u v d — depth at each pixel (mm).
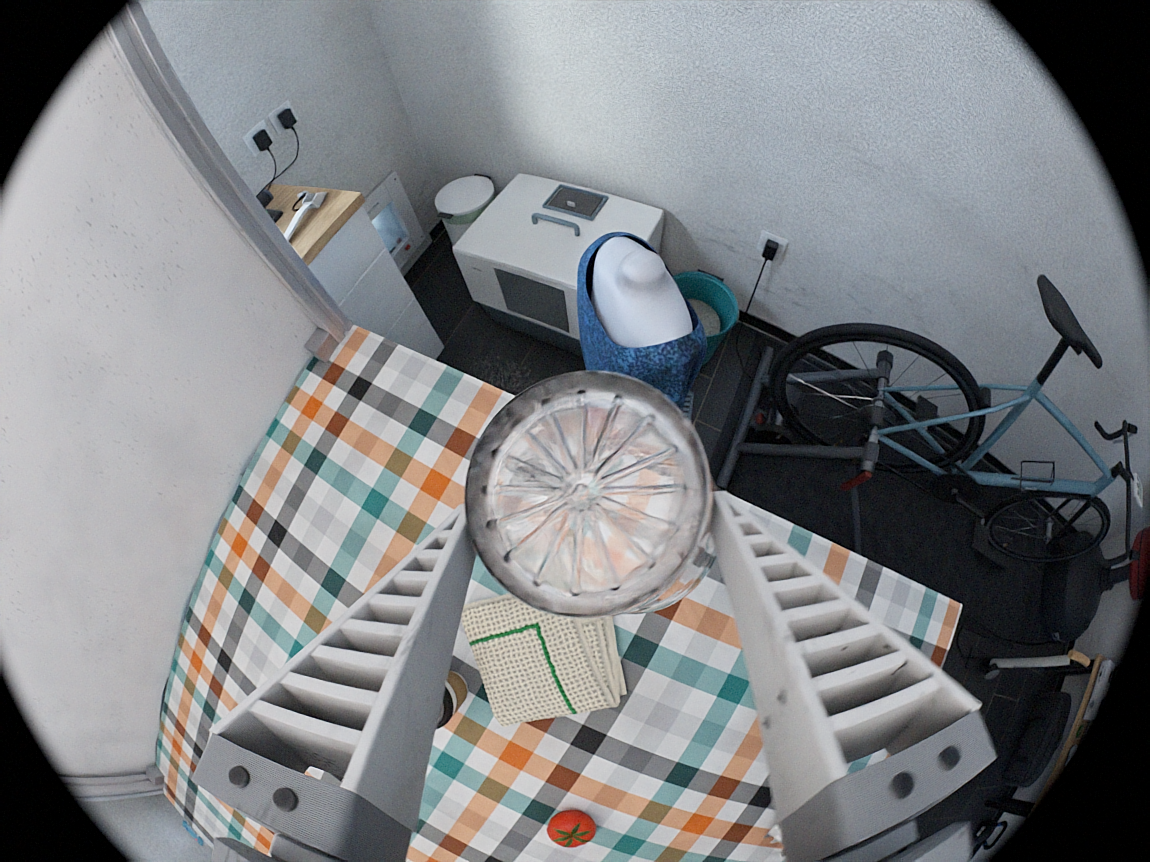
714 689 442
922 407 1021
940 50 312
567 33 784
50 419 229
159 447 425
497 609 487
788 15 488
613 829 382
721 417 1406
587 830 356
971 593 1042
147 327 349
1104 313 356
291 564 541
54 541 244
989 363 895
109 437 333
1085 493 489
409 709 64
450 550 99
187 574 517
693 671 454
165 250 333
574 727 443
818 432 1347
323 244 810
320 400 630
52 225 149
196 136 266
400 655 68
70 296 216
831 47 503
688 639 469
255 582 535
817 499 1270
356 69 948
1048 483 628
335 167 1140
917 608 432
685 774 404
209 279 419
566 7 702
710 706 435
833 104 636
